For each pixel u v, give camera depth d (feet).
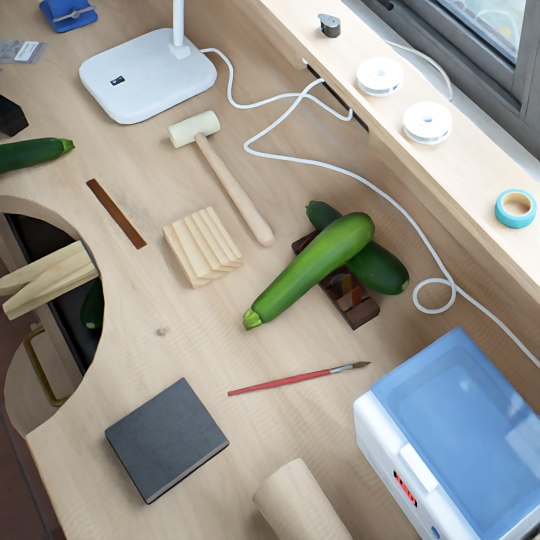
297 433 2.951
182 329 3.227
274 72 4.351
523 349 3.227
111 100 4.019
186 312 3.282
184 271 3.388
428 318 3.321
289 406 3.022
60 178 3.749
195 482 2.808
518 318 3.344
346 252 3.237
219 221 3.531
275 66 4.387
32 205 3.674
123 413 2.970
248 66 4.375
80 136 3.944
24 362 4.603
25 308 3.310
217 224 3.519
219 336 3.213
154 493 2.733
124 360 3.119
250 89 4.246
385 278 3.282
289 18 3.574
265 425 2.966
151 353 3.146
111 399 3.005
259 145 3.963
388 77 3.259
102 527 2.690
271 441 2.925
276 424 2.970
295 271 3.229
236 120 4.078
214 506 2.755
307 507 2.626
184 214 3.637
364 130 4.075
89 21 4.541
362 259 3.343
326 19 3.468
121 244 3.503
